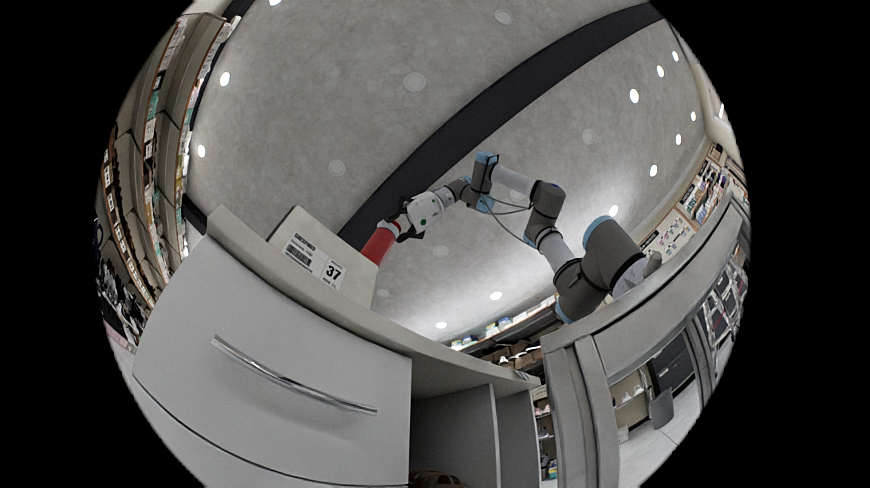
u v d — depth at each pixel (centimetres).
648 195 178.9
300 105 144.1
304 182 189.6
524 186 52.0
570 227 217.1
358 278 33.3
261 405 11.8
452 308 302.3
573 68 104.6
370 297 32.9
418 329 338.7
